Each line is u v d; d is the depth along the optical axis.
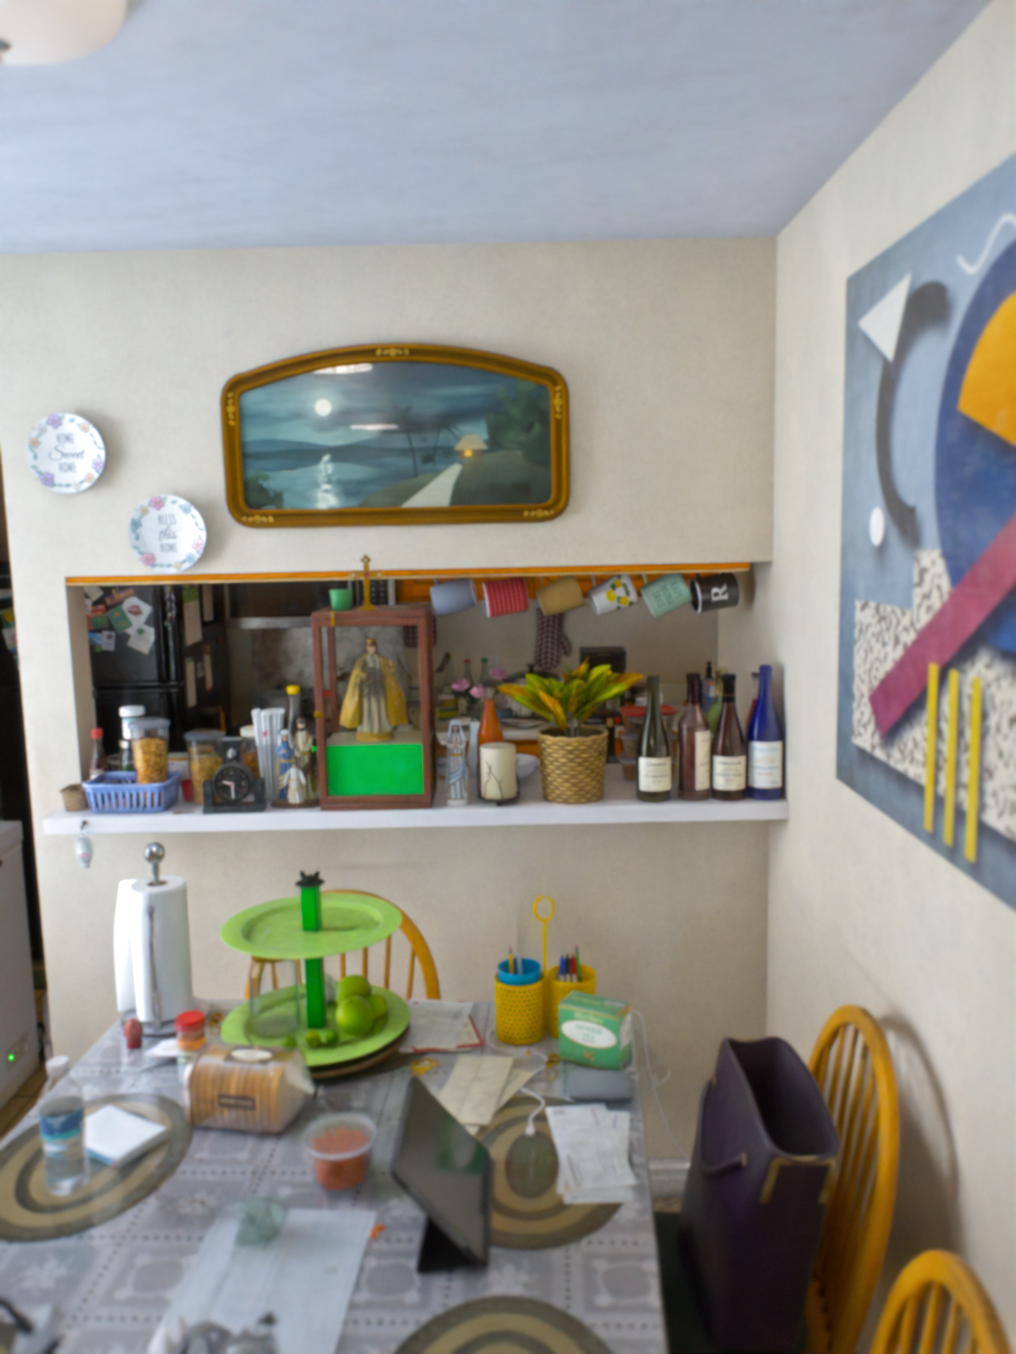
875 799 1.824
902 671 1.686
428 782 2.523
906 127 1.711
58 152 1.878
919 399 1.592
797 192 2.193
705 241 2.523
